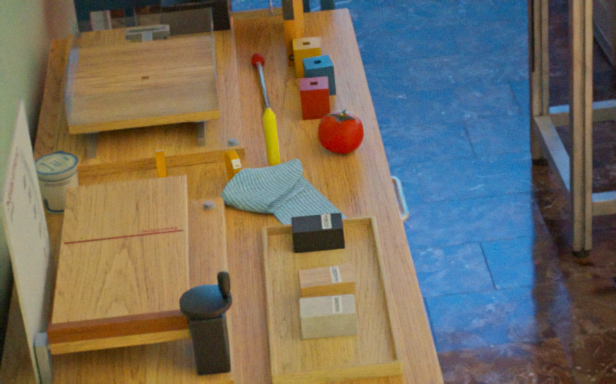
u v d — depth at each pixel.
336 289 1.971
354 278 2.034
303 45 2.562
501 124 4.116
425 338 1.918
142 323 1.842
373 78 4.413
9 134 2.316
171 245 2.018
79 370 1.883
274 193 2.227
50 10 2.964
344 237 2.123
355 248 2.097
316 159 2.331
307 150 2.358
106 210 2.109
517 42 4.541
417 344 1.908
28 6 2.670
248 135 2.415
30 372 1.923
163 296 1.917
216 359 1.843
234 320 1.984
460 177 3.893
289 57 2.605
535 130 3.834
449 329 3.338
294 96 2.518
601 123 4.076
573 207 3.469
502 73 4.375
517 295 3.428
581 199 3.468
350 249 2.096
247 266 2.092
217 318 1.818
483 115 4.167
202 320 1.817
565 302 3.390
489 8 4.765
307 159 2.334
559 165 3.620
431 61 4.478
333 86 2.504
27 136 1.984
